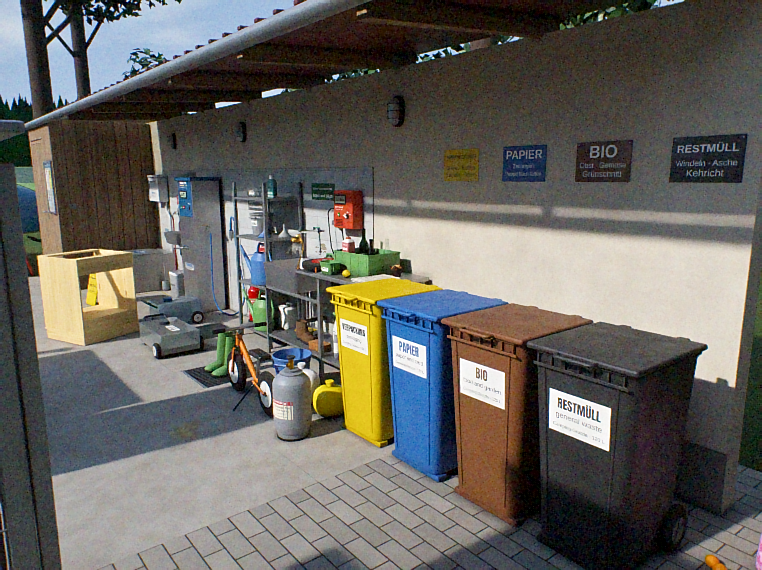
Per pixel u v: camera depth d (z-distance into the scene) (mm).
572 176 3085
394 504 2791
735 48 2426
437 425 2924
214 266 6685
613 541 2202
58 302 5510
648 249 2811
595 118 2944
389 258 4071
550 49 3099
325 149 4887
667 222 2725
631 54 2765
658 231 2763
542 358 2312
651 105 2719
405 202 4165
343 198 4557
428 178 3949
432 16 2631
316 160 5016
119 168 8140
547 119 3163
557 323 2609
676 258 2713
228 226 6605
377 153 4348
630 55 2769
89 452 3340
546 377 2313
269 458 3248
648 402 2094
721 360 2614
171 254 8036
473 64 3522
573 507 2317
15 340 791
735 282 2530
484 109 3497
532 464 2606
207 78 4385
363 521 2657
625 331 2473
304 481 3003
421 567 2348
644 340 2341
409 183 4107
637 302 2887
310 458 3244
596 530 2248
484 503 2723
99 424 3711
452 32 3395
